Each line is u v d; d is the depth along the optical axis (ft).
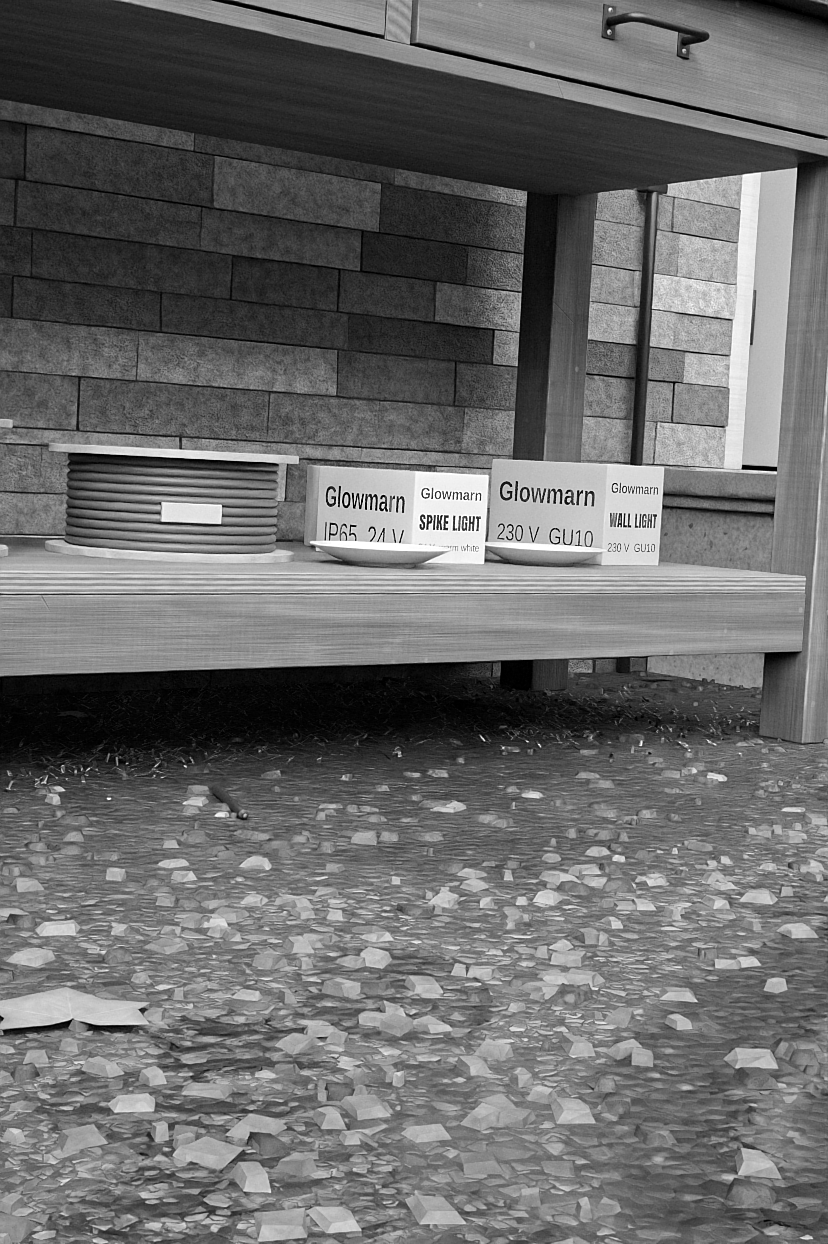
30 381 7.387
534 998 3.524
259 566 5.932
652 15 6.361
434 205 8.523
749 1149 2.746
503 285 8.820
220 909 4.054
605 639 6.523
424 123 6.738
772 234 10.022
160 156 7.635
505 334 8.855
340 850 4.784
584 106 6.275
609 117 6.445
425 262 8.514
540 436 8.380
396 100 6.340
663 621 6.692
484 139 7.002
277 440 8.122
